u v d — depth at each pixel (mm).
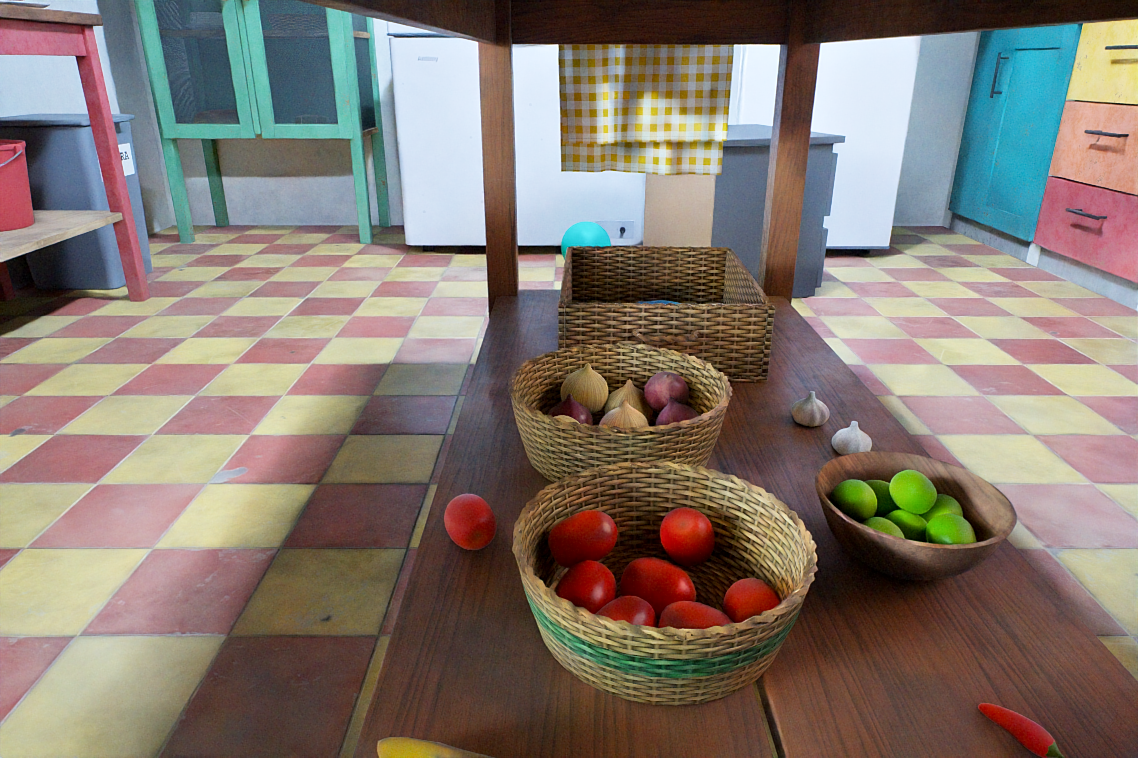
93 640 1015
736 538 826
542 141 2878
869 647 726
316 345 2076
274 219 3602
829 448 1101
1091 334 2168
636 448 926
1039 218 2831
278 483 1397
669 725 640
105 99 2247
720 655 620
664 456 942
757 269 2405
